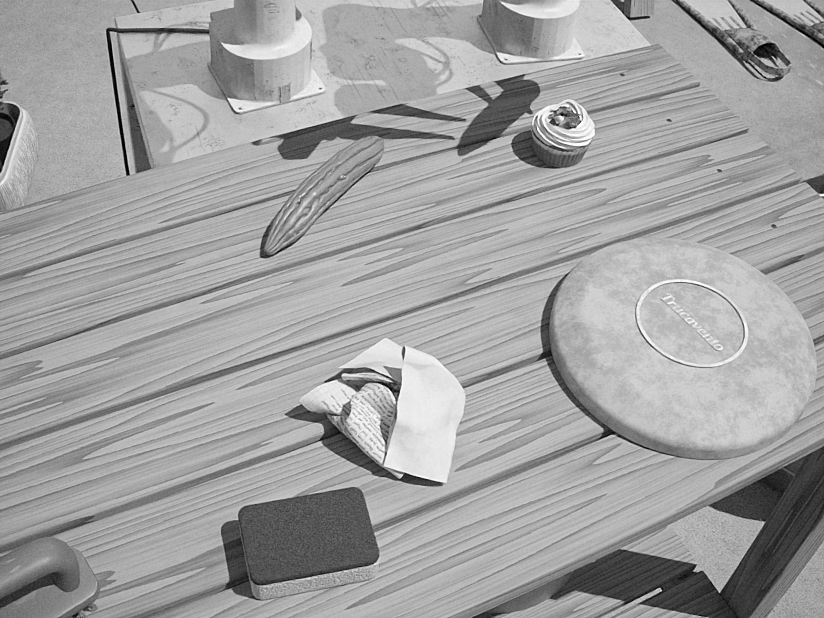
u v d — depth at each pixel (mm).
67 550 670
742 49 2727
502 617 1341
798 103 2627
